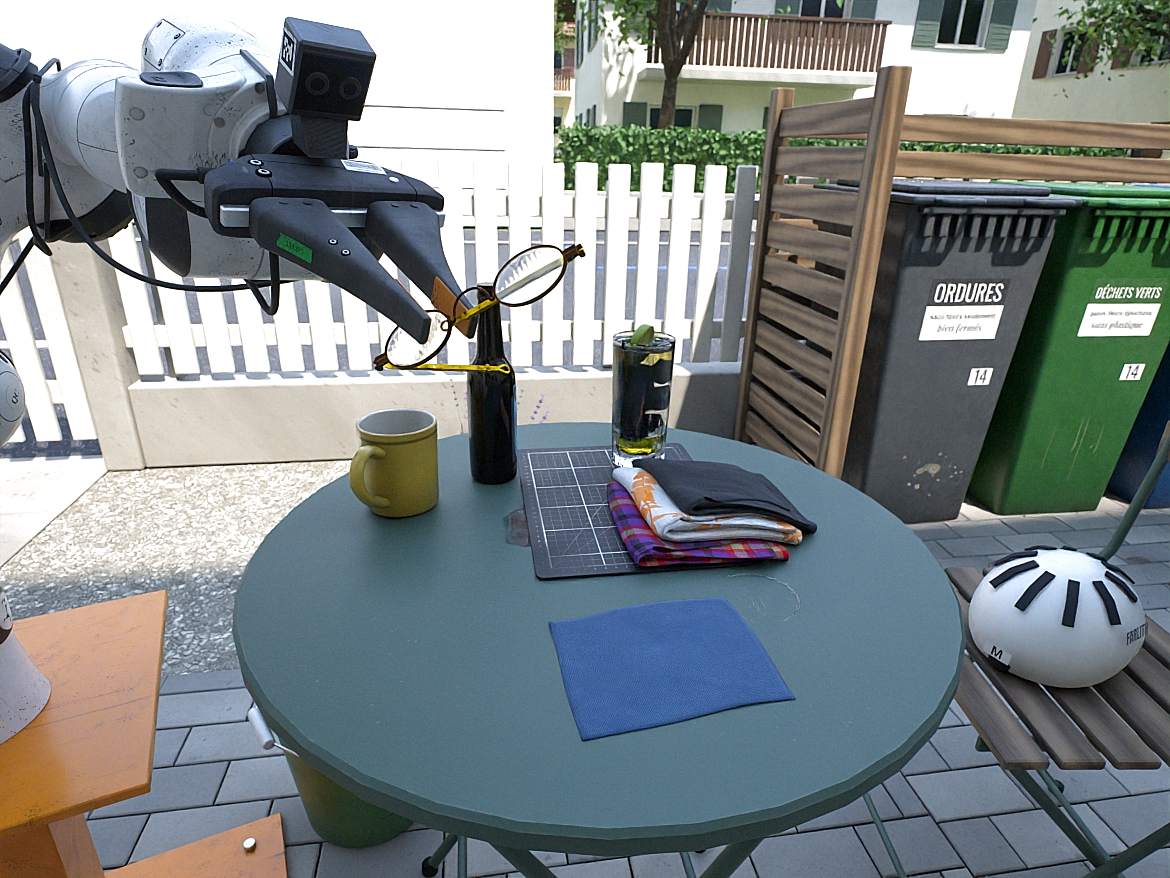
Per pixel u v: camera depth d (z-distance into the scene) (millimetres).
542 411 2650
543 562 659
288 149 408
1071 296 2002
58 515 2168
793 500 799
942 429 2111
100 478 2415
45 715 709
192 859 1121
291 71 366
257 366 2450
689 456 901
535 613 591
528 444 932
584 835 403
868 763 453
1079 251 1946
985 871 1150
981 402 2095
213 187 356
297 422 2512
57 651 798
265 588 614
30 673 715
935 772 1341
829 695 509
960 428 2122
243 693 1479
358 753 450
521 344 2576
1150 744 817
